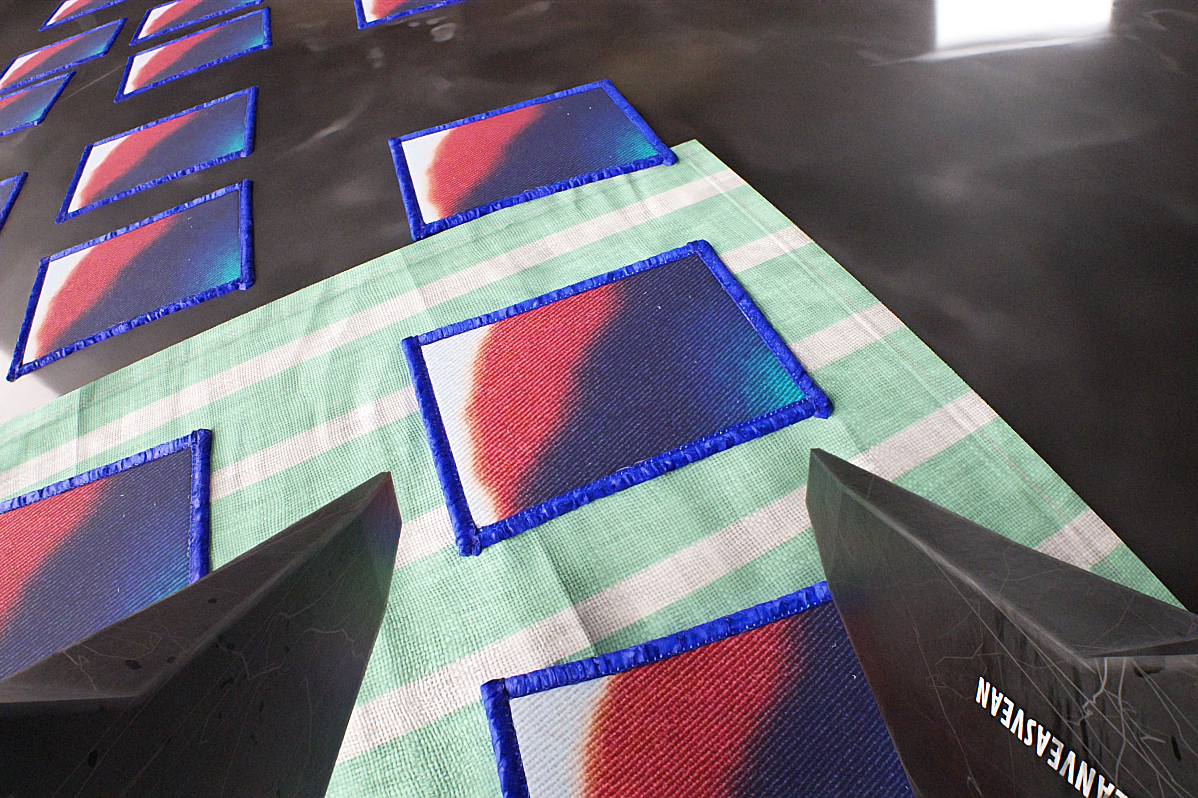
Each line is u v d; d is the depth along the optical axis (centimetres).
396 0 31.1
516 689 10.9
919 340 14.7
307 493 13.9
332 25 30.3
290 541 8.1
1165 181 17.5
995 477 12.4
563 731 10.5
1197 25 23.7
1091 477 12.2
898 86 21.7
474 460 13.9
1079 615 5.3
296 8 32.7
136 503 14.0
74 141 26.7
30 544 13.6
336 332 16.8
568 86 23.5
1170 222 16.4
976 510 12.0
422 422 14.7
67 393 16.7
